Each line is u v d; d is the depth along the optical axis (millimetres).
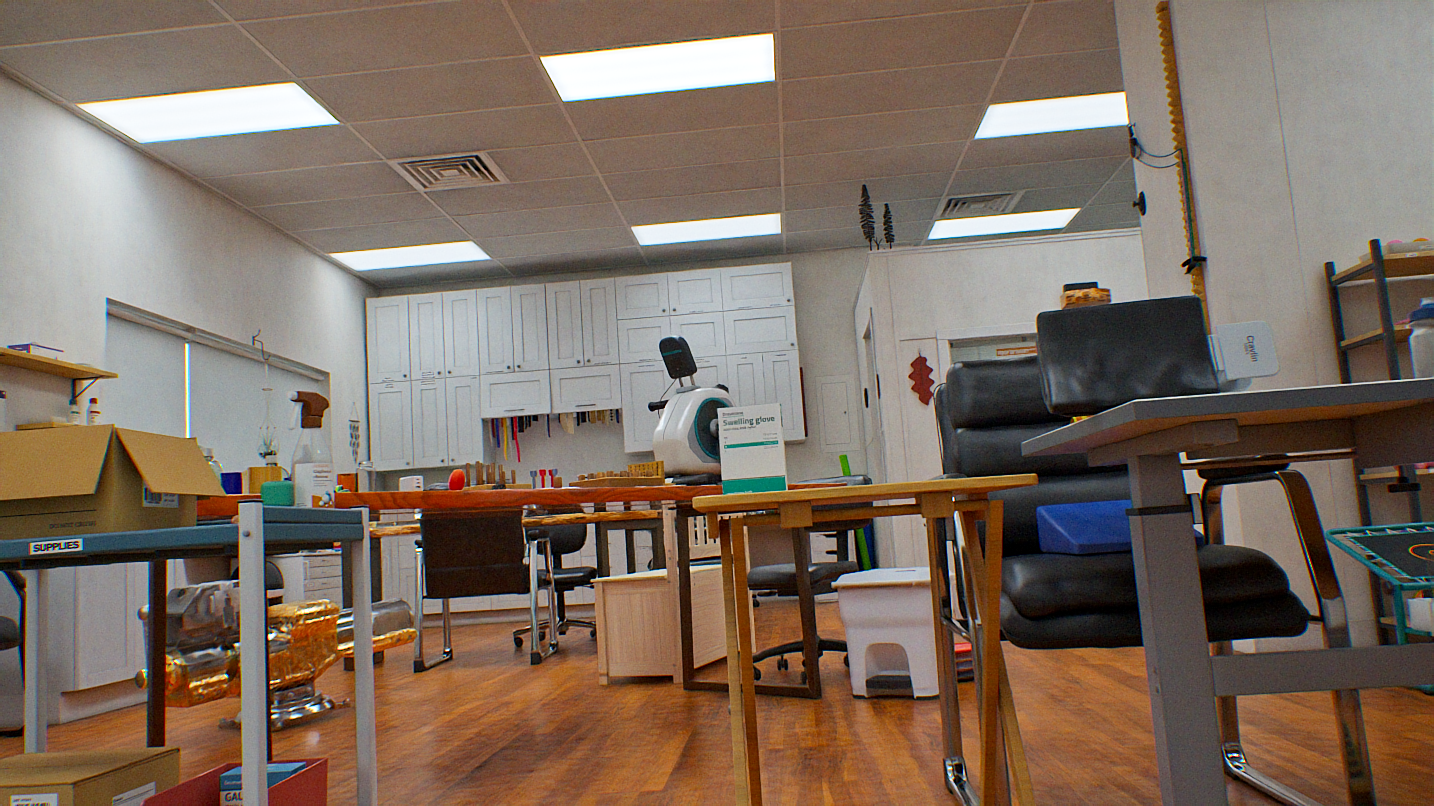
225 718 4078
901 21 5280
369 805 1790
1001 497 2383
